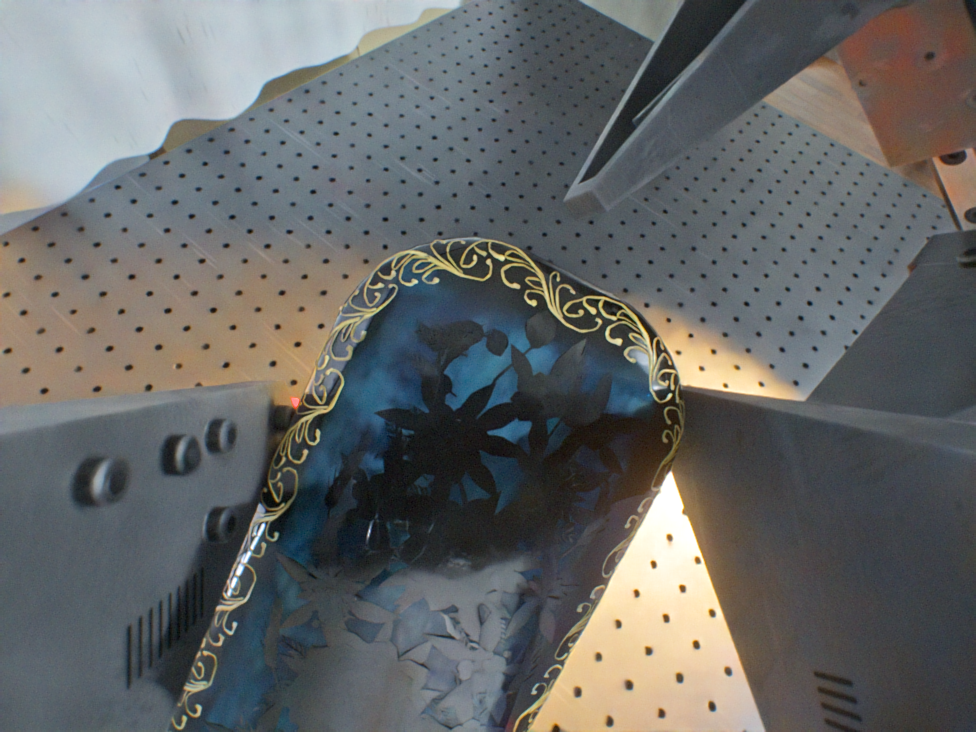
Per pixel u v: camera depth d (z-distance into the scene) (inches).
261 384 3.96
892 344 4.86
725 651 13.62
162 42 18.14
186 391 3.34
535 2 28.75
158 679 2.70
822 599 2.44
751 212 22.45
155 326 16.15
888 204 23.84
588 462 3.80
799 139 25.49
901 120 5.06
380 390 3.67
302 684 3.92
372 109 22.54
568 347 3.70
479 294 3.65
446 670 3.97
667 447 3.96
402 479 3.73
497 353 3.64
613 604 13.84
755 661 3.01
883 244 22.42
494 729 4.14
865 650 2.17
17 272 16.46
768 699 2.88
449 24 26.58
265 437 4.02
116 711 2.38
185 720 4.05
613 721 12.57
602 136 3.92
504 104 23.89
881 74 4.89
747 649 3.10
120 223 17.89
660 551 14.69
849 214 23.13
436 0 26.93
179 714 4.07
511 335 3.66
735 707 13.01
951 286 4.91
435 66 24.66
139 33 17.74
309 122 21.62
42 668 1.97
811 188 23.70
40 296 16.15
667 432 3.94
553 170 22.08
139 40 17.90
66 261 16.98
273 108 21.77
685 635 13.69
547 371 3.69
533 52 26.29
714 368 18.06
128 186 18.74
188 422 2.95
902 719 1.98
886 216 23.59
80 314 16.02
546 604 3.97
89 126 17.89
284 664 3.91
